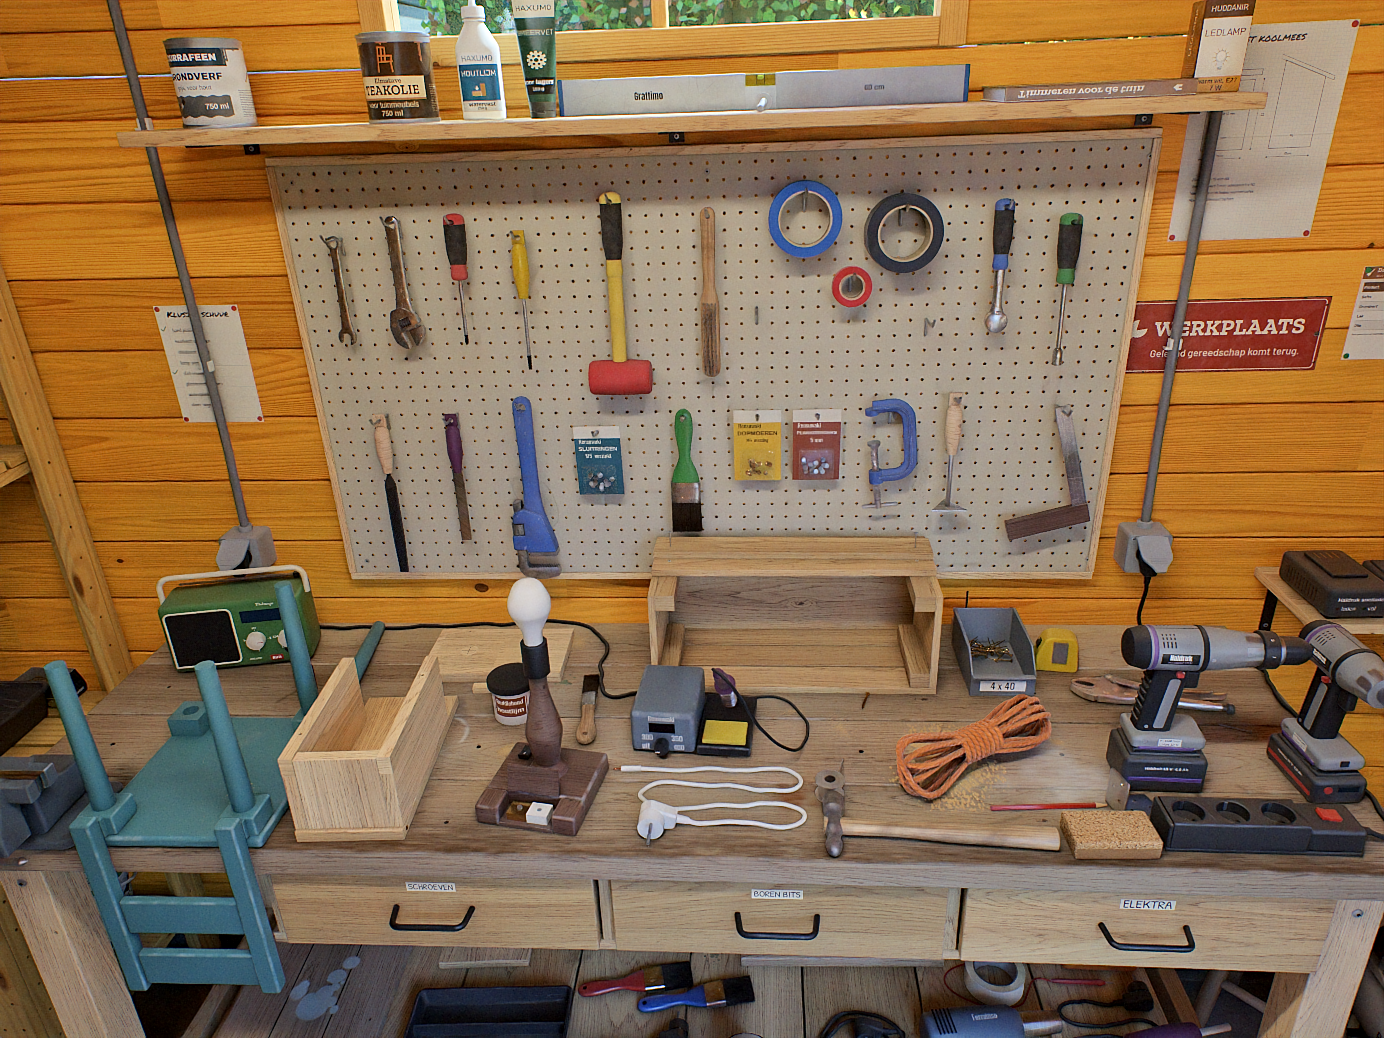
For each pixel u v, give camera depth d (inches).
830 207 57.18
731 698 59.72
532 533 66.93
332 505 70.67
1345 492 65.43
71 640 77.11
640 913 52.97
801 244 58.66
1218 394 63.21
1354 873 48.29
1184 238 59.31
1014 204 56.72
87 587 71.62
